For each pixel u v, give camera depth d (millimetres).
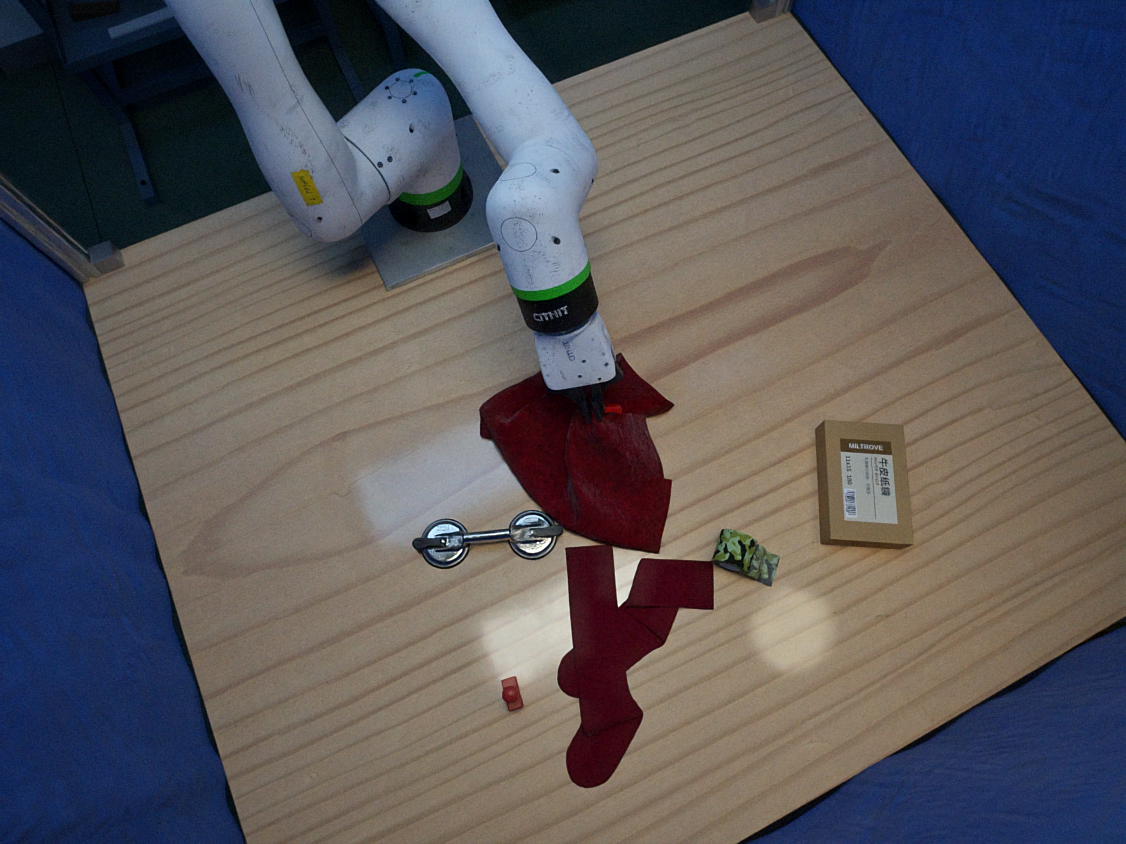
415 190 1166
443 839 962
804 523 1106
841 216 1293
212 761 973
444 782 985
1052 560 1087
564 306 868
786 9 1444
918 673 1033
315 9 2497
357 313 1227
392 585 1075
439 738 1004
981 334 1214
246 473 1132
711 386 1182
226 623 1056
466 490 1123
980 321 1222
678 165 1330
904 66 1254
